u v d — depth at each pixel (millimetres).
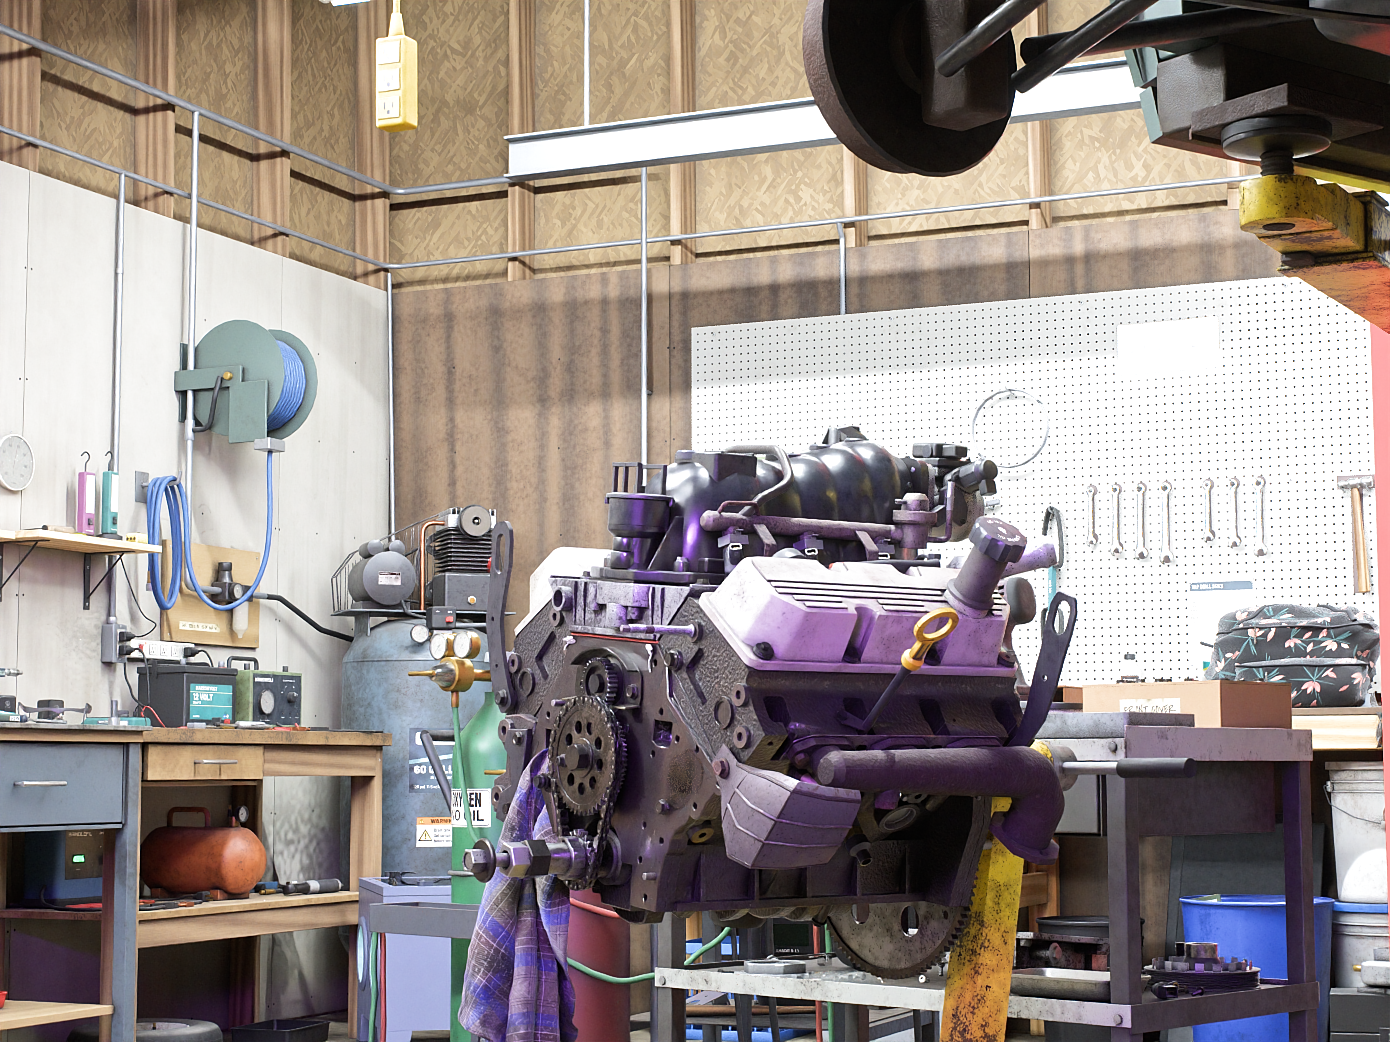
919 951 2905
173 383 7117
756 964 3760
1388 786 3961
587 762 2687
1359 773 6289
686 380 7765
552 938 2753
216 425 7071
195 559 7148
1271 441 6933
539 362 7999
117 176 7114
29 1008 5736
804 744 2505
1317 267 2798
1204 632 6963
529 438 7989
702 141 6639
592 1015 4178
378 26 8331
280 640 7567
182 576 7086
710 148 6626
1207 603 6967
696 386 7720
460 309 8146
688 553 2695
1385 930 6221
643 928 7653
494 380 8065
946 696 2662
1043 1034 7039
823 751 2510
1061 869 7104
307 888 6899
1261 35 2799
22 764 5513
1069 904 7084
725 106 7934
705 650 2570
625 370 7861
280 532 7593
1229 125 2619
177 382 7114
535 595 2934
